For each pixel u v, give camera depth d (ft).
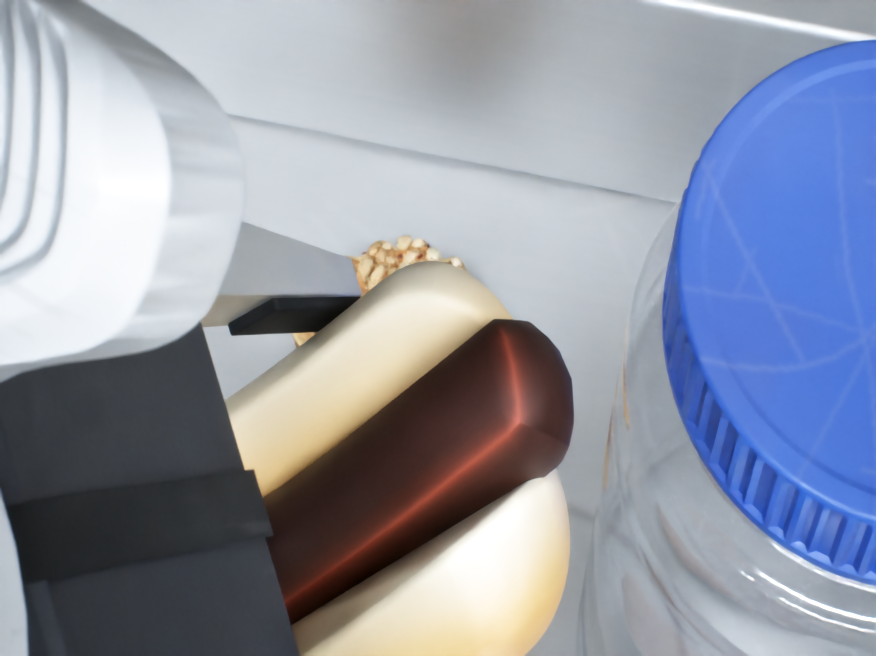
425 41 2.353
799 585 2.324
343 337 1.358
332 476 1.360
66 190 0.775
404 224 2.476
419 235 2.471
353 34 2.367
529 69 2.357
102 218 0.772
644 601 2.313
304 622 1.377
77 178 0.773
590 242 2.474
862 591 2.324
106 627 0.950
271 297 1.330
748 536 2.344
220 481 1.053
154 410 1.032
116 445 0.998
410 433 1.315
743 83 2.310
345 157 2.506
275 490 1.412
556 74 2.355
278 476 1.414
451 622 1.290
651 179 2.464
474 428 1.283
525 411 1.271
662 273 2.461
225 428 1.079
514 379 1.271
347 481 1.348
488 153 2.482
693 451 2.380
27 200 0.785
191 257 0.800
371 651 1.318
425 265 1.354
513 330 1.288
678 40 2.277
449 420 1.295
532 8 2.281
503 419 1.271
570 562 2.327
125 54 0.800
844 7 2.242
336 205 2.482
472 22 2.315
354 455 1.349
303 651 1.345
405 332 1.341
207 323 1.325
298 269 1.363
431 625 1.295
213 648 1.011
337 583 1.366
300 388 1.383
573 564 2.326
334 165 2.502
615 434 2.385
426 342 1.342
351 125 2.490
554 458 1.297
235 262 1.299
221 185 0.806
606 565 2.327
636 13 2.257
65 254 0.778
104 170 0.770
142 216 0.775
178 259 0.793
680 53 2.292
